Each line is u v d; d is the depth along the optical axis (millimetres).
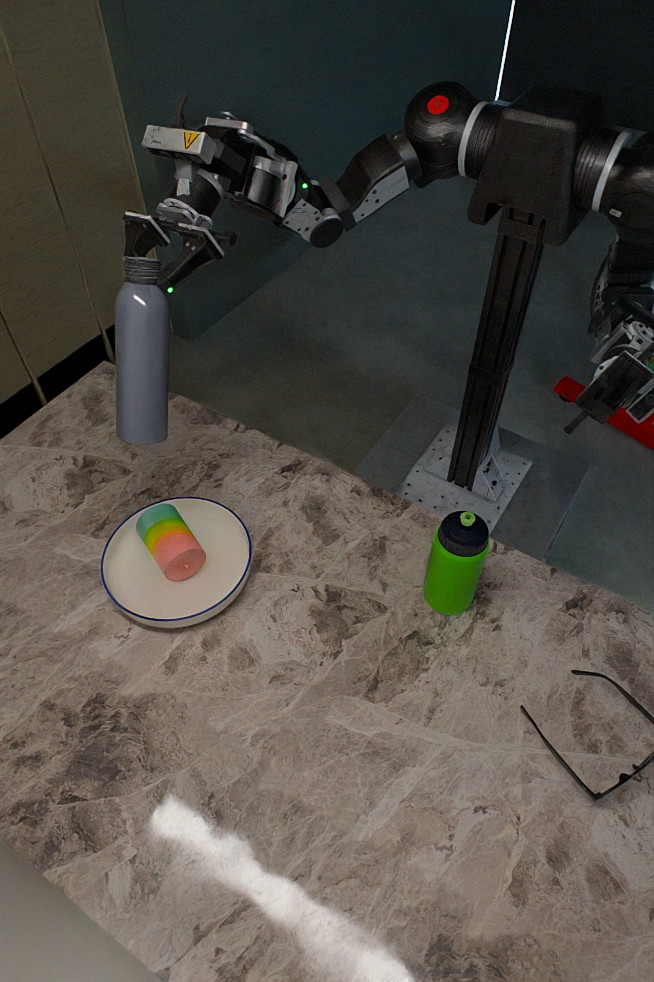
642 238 901
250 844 758
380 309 2664
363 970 682
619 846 753
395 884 731
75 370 2227
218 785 800
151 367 799
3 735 842
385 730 841
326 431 2219
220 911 716
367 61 2734
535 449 1509
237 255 2548
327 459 2136
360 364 2443
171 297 2421
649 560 1872
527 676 886
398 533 1041
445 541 834
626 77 3620
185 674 893
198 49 1969
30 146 1757
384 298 2713
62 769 814
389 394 2335
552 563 1869
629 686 875
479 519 849
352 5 2495
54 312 2052
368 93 2841
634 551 1892
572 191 876
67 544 1034
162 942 699
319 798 789
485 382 1195
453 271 2837
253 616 949
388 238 3018
